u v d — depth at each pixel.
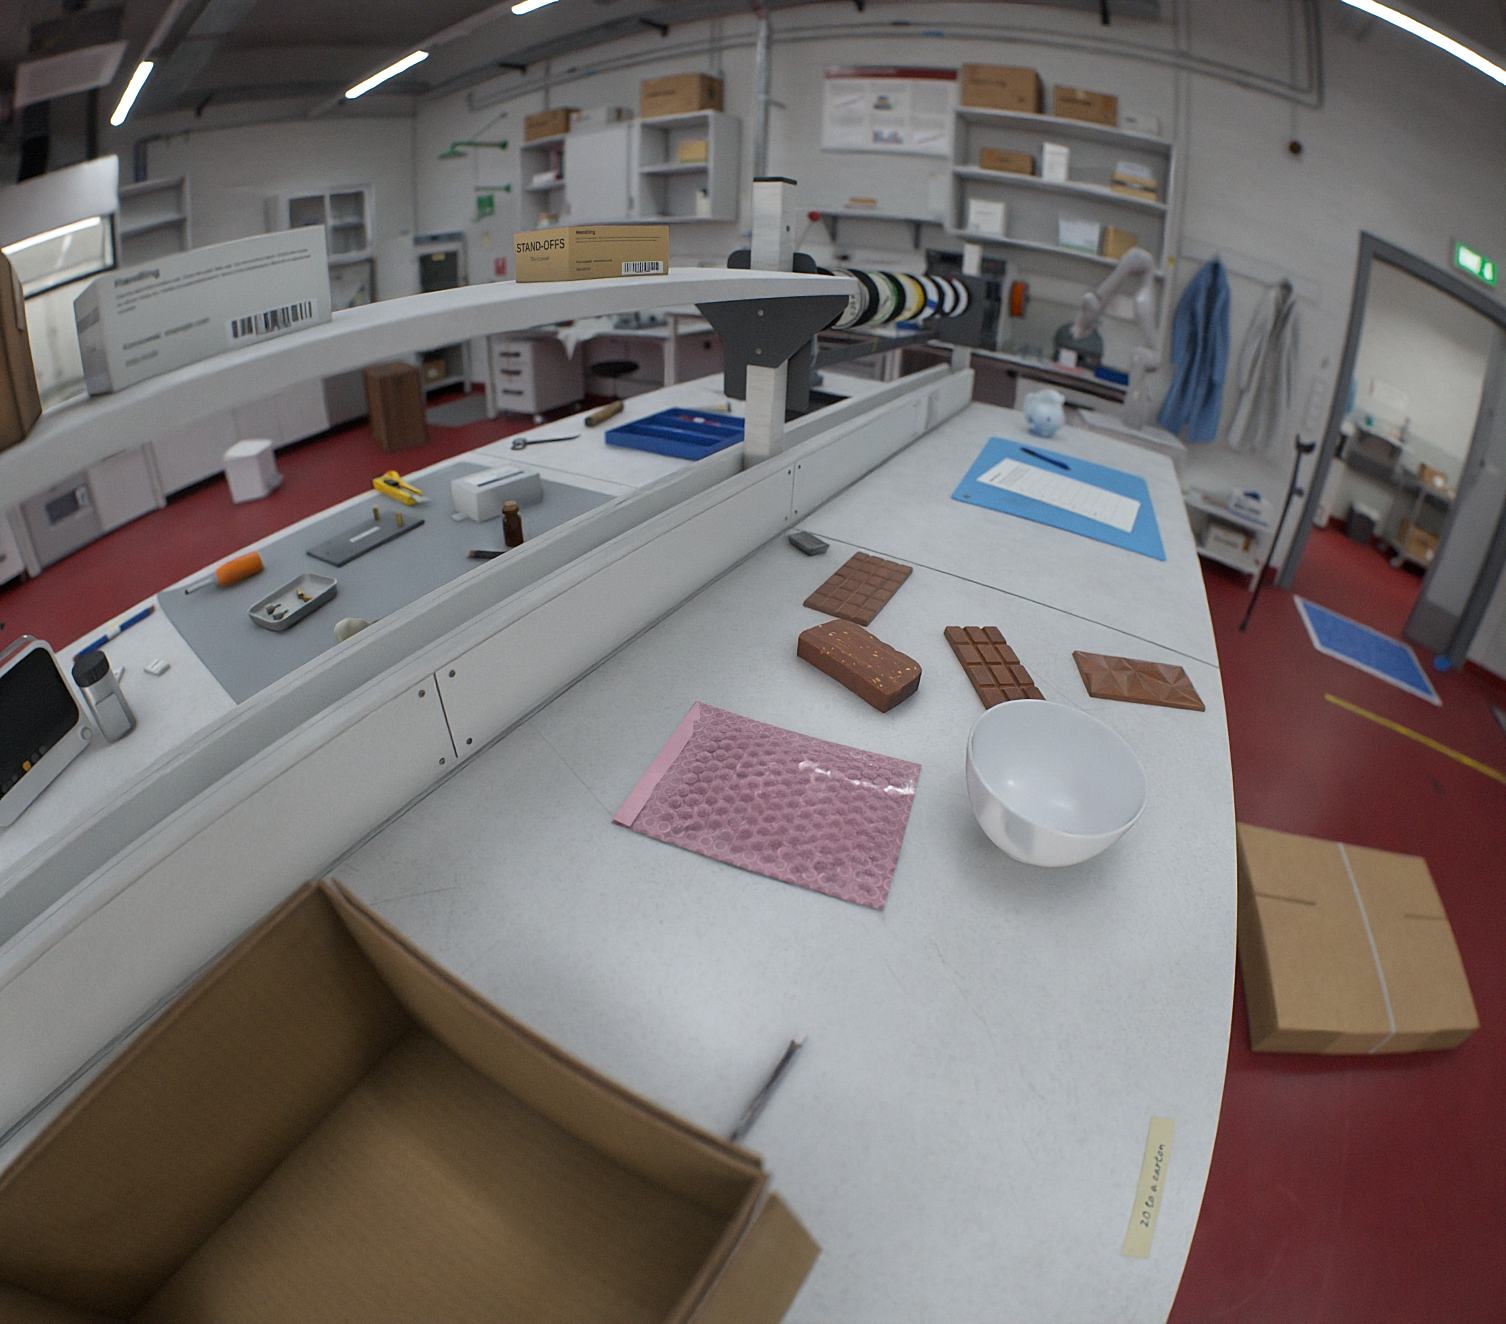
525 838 0.450
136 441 0.175
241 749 0.389
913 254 3.372
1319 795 1.612
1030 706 0.475
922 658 0.651
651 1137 0.186
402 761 0.448
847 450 1.006
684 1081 0.309
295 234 0.263
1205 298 2.529
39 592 2.633
